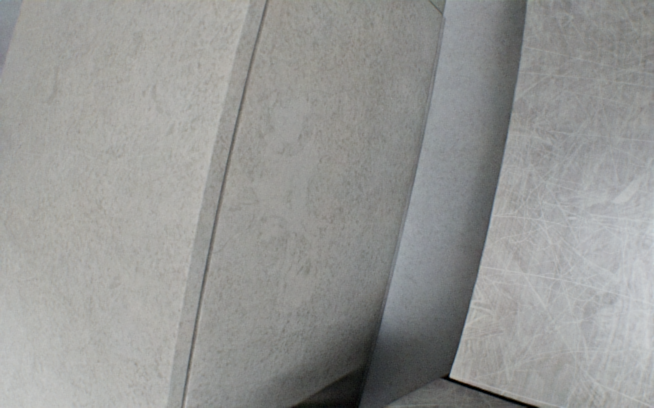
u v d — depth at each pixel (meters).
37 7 0.625
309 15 0.424
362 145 0.530
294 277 0.484
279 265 0.463
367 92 0.518
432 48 0.613
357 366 0.624
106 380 0.436
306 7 0.419
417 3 0.564
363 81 0.508
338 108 0.484
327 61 0.457
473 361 0.347
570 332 0.310
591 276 0.305
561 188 0.322
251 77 0.388
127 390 0.416
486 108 0.596
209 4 0.396
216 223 0.394
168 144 0.406
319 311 0.530
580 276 0.310
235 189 0.401
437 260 0.618
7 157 0.617
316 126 0.464
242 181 0.405
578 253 0.312
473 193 0.599
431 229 0.626
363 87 0.510
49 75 0.561
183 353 0.391
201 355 0.406
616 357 0.289
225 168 0.390
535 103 0.336
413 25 0.566
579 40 0.318
